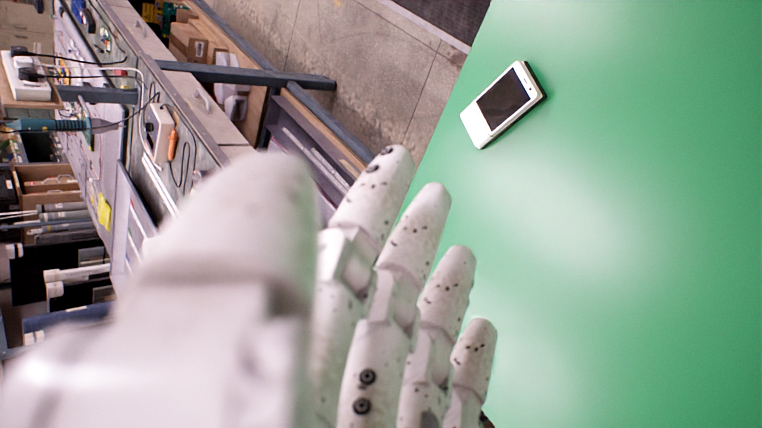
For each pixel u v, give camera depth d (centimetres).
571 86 60.0
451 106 74.5
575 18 58.8
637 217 55.8
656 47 52.5
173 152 146.9
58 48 243.5
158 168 161.0
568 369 64.3
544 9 61.6
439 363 12.9
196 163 135.9
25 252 343.5
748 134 47.3
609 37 56.1
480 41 69.3
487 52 68.6
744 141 47.6
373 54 194.4
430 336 13.2
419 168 80.9
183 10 251.8
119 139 183.6
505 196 68.8
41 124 136.1
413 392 12.0
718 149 49.3
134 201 178.3
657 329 55.4
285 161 5.2
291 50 238.6
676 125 51.9
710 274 50.9
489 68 68.6
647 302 55.9
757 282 48.0
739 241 48.7
